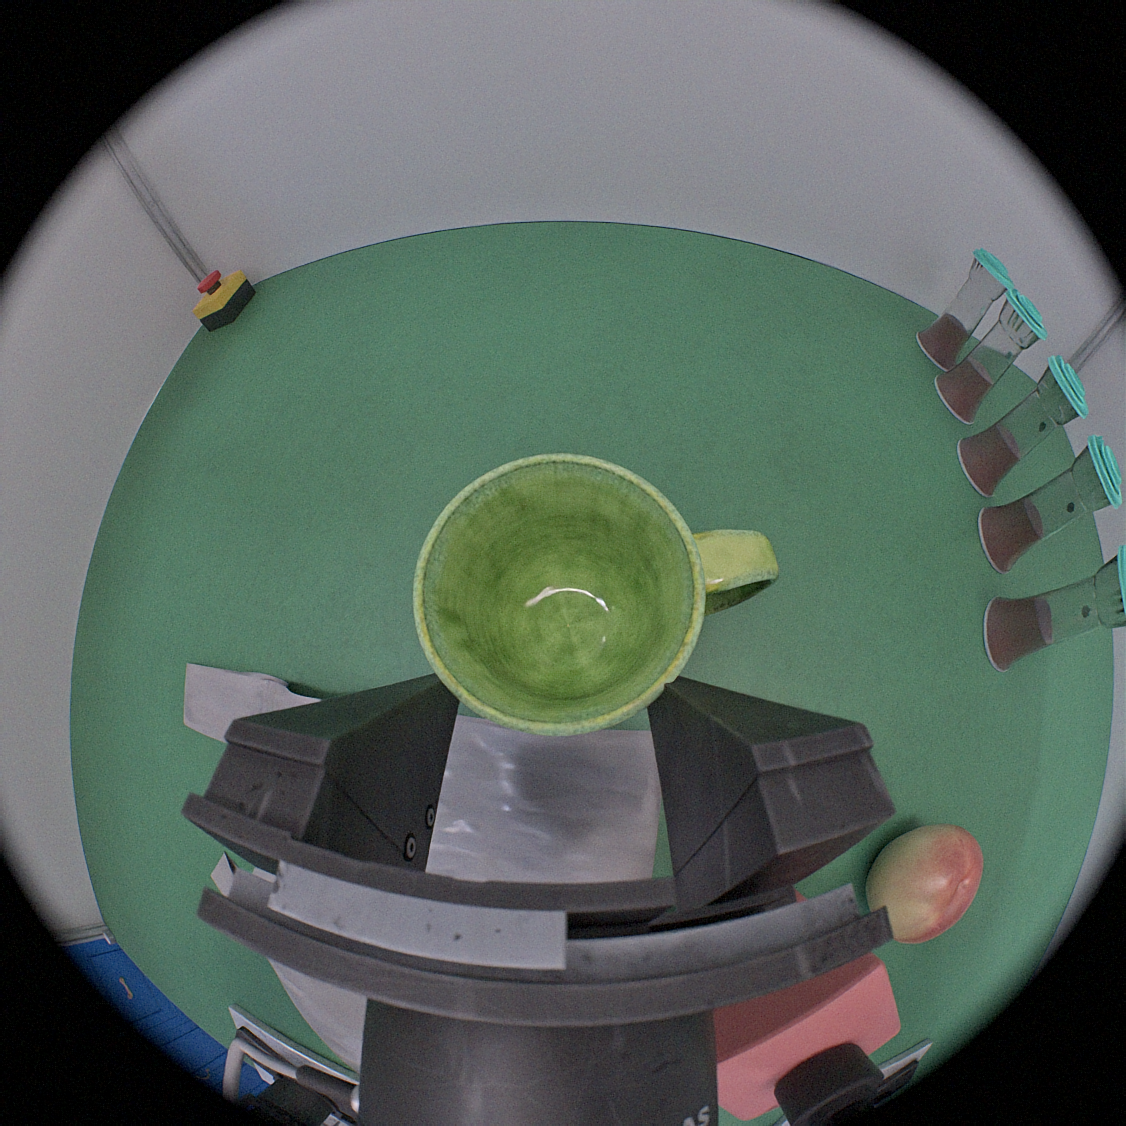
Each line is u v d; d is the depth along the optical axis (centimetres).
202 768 20.4
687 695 10.0
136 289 23.9
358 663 22.3
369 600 23.4
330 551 24.7
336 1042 9.0
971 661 18.8
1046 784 13.0
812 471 24.0
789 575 22.1
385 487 25.7
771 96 14.3
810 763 5.4
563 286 30.9
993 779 15.4
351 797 6.1
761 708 8.0
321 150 22.3
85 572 27.4
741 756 6.1
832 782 5.1
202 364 35.2
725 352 27.4
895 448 24.2
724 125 19.6
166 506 28.2
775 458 24.4
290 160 22.2
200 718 19.6
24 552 15.9
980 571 20.6
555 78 17.2
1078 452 21.6
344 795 5.9
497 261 33.2
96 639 24.6
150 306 28.0
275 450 28.0
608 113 21.0
